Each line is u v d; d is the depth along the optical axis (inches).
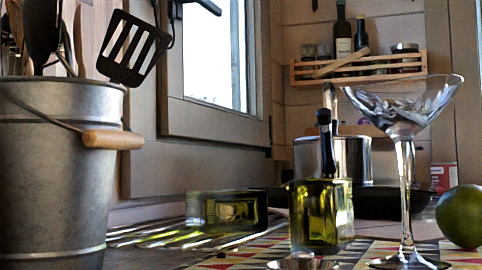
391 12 77.09
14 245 20.91
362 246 28.48
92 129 20.91
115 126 23.35
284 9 81.91
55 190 21.14
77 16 26.97
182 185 44.81
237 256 26.04
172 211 44.57
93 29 33.17
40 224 20.98
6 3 22.79
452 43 73.74
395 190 42.33
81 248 21.88
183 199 46.93
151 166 40.01
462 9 73.65
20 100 20.71
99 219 22.68
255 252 27.20
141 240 27.43
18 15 22.35
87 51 32.48
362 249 27.42
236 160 57.49
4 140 20.79
